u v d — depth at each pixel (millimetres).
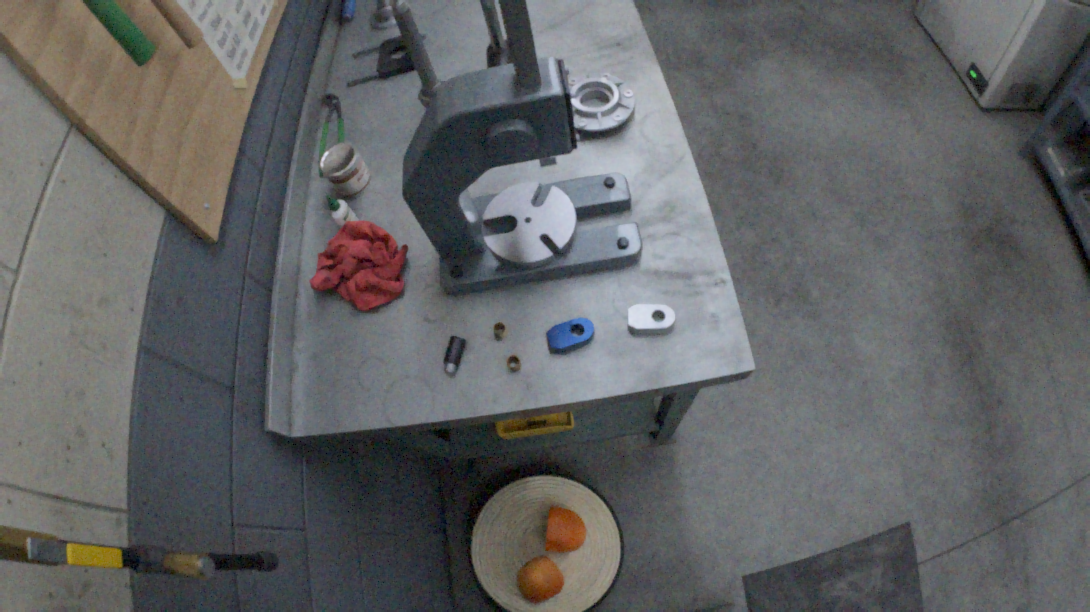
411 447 1165
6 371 300
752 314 1712
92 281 442
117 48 455
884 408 1525
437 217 723
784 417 1565
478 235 807
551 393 769
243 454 686
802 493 1462
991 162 1844
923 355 1572
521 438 1401
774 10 2321
